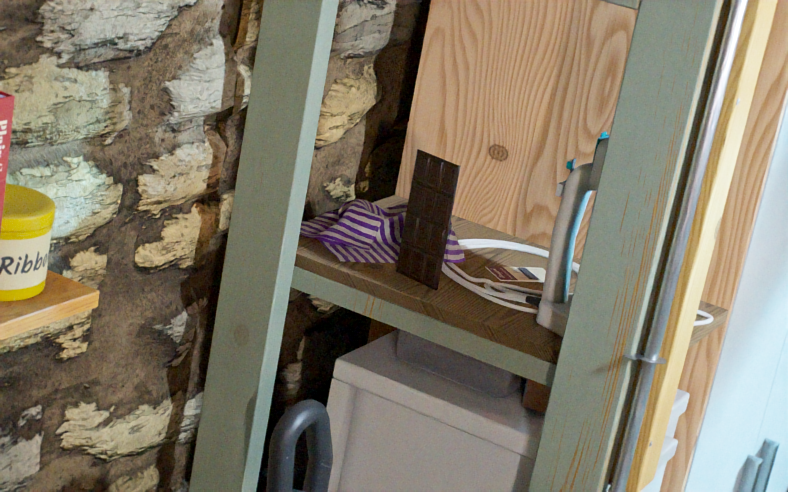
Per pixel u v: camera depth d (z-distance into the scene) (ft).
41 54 5.980
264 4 6.731
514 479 6.887
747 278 7.459
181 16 6.655
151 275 7.025
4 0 5.701
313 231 7.330
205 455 7.377
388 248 7.303
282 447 6.270
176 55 6.692
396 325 6.863
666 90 5.919
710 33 5.797
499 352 6.635
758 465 8.623
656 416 6.312
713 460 8.033
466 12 7.738
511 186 7.800
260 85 6.822
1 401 6.452
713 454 7.991
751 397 8.337
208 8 6.776
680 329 6.215
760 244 7.471
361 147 8.309
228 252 7.082
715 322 7.215
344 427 7.201
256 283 7.038
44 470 6.817
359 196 8.432
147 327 7.077
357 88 8.020
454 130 7.897
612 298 6.193
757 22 5.814
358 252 7.182
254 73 6.825
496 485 6.940
